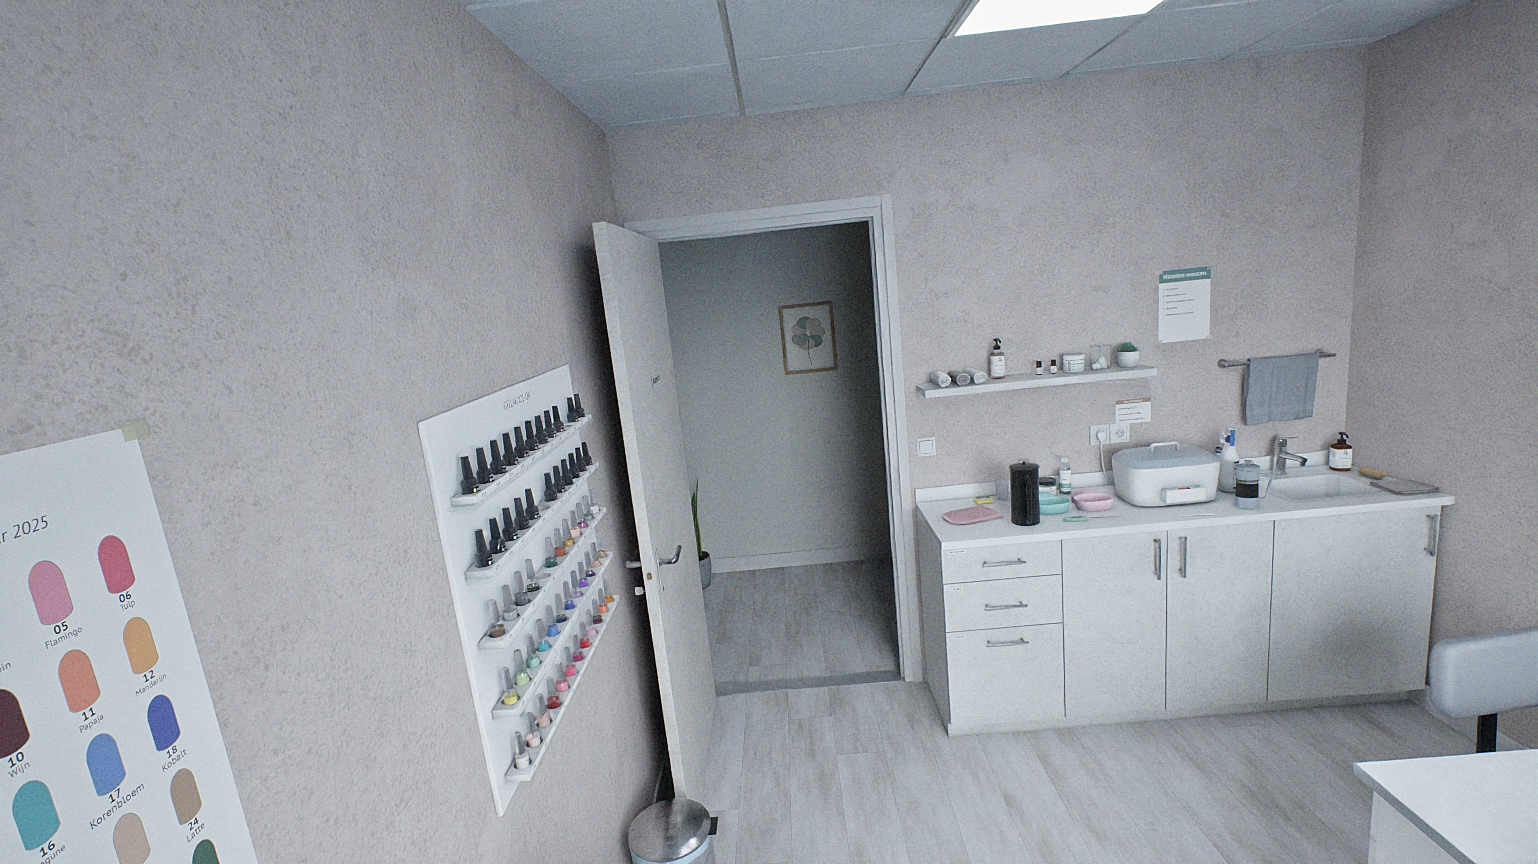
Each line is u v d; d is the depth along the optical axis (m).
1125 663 2.811
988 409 3.126
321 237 1.016
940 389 2.912
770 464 4.782
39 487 0.603
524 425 1.690
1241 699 2.832
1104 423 3.128
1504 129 2.322
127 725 0.660
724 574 4.891
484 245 1.589
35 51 0.636
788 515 4.852
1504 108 2.316
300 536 0.914
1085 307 3.030
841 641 3.831
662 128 2.919
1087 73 2.801
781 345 4.621
